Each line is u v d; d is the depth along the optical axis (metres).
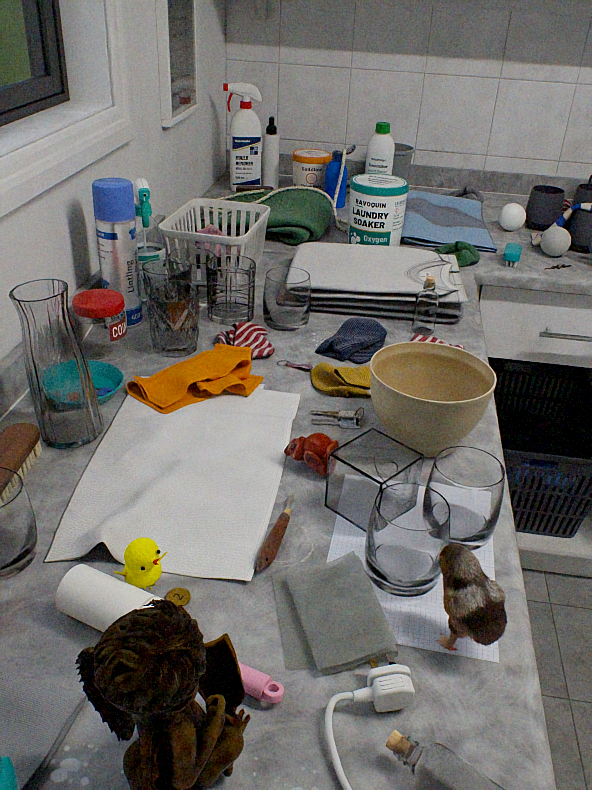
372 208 1.528
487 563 0.783
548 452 2.115
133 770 0.531
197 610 0.710
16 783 0.319
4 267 0.984
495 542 0.814
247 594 0.731
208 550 0.778
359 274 1.385
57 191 1.112
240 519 0.825
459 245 1.582
